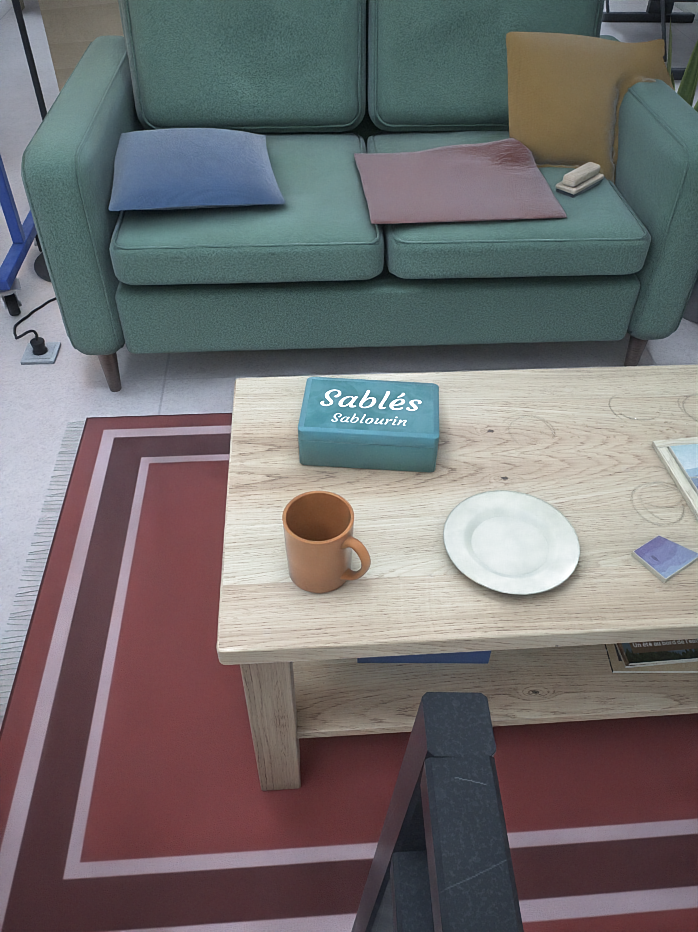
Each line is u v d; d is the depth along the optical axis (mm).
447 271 1602
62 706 1253
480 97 1865
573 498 1032
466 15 1765
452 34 1788
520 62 1704
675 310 1726
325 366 1939
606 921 1040
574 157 1776
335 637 868
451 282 1675
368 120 2009
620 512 1015
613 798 1161
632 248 1597
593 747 1219
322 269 1577
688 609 904
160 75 1782
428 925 225
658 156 1586
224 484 1626
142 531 1528
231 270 1564
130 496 1596
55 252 1519
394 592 915
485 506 1000
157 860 1086
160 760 1191
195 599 1412
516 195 1657
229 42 1754
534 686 1140
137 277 1559
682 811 1148
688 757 1210
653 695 1132
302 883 1068
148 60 1768
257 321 1688
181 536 1520
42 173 1412
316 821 1129
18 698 1262
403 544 968
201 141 1617
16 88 3371
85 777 1169
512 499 1009
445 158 1780
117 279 1649
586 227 1595
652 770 1194
